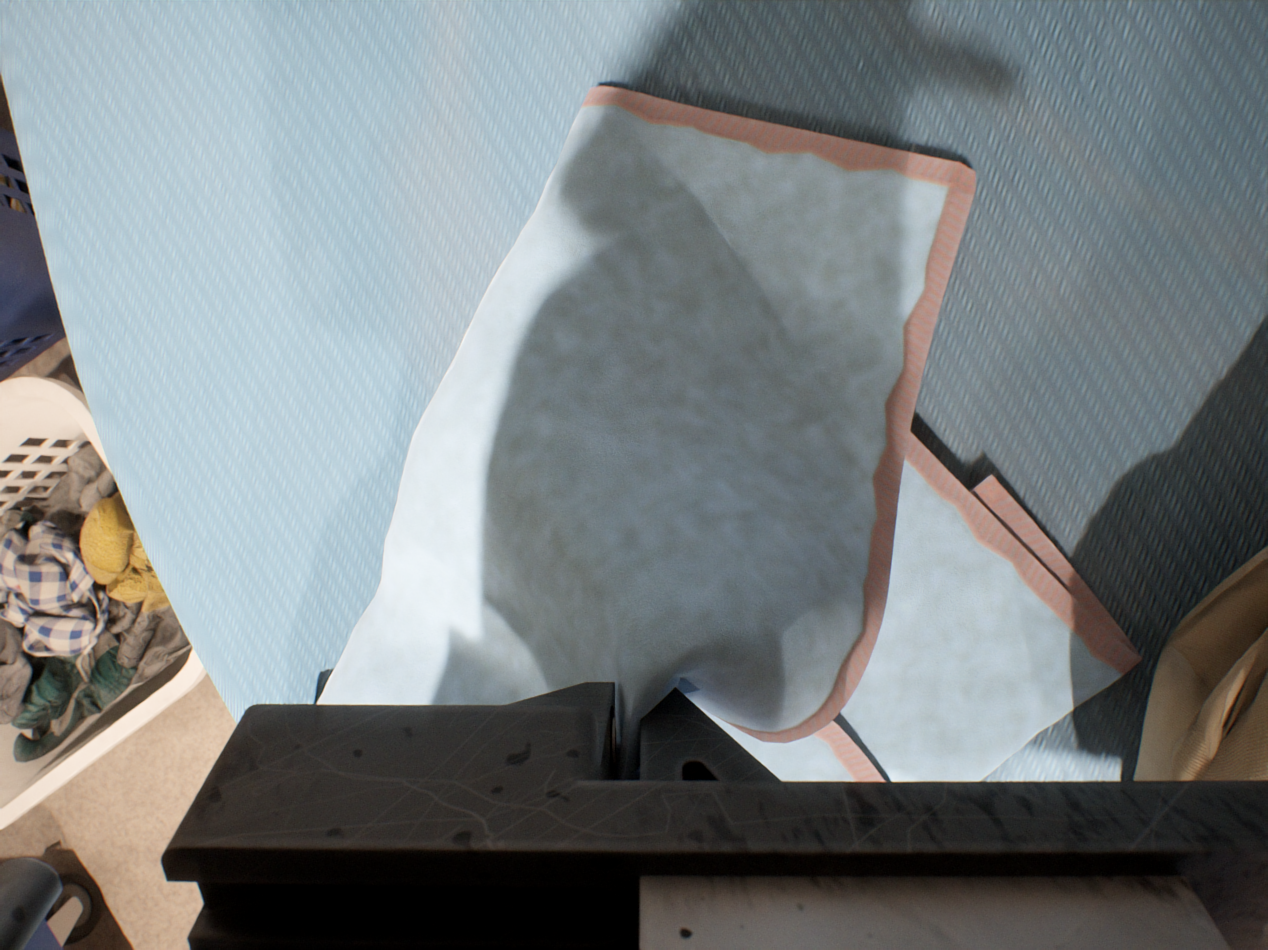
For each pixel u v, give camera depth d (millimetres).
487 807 70
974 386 158
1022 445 158
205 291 189
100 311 195
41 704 1139
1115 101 148
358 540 188
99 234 192
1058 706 159
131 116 187
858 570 140
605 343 152
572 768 74
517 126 170
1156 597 156
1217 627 142
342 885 73
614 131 160
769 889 66
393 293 180
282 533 191
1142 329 151
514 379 147
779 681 124
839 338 158
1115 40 147
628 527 132
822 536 140
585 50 166
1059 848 66
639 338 154
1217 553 153
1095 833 67
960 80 153
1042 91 150
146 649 1142
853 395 156
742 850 66
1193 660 145
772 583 129
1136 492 155
